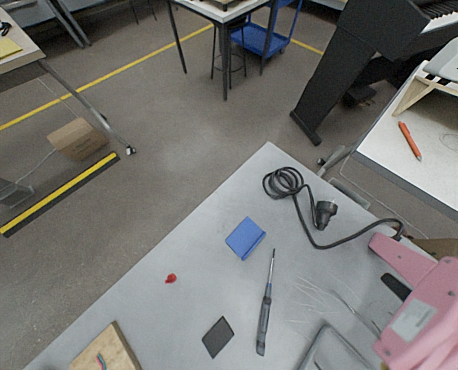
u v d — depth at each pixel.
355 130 1.335
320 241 0.282
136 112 1.441
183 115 1.422
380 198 1.079
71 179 1.144
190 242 0.283
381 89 1.554
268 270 0.264
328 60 0.921
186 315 0.239
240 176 0.339
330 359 0.216
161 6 2.387
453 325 0.131
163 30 2.077
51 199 1.069
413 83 0.468
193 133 1.332
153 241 0.971
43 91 1.573
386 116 0.437
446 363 0.130
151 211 1.050
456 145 0.394
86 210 1.056
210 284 0.256
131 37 2.006
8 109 1.468
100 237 0.983
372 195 1.088
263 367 0.215
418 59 1.365
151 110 1.451
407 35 0.607
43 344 0.773
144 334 0.230
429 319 0.142
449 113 0.440
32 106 1.483
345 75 0.868
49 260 0.930
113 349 0.217
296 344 0.224
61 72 1.704
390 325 0.162
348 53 0.814
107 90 1.574
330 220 0.277
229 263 0.268
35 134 1.339
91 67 1.739
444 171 0.363
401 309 0.165
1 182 1.008
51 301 0.846
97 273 0.900
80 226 1.012
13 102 1.508
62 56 1.834
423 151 0.387
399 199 1.075
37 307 0.835
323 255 0.273
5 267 0.916
